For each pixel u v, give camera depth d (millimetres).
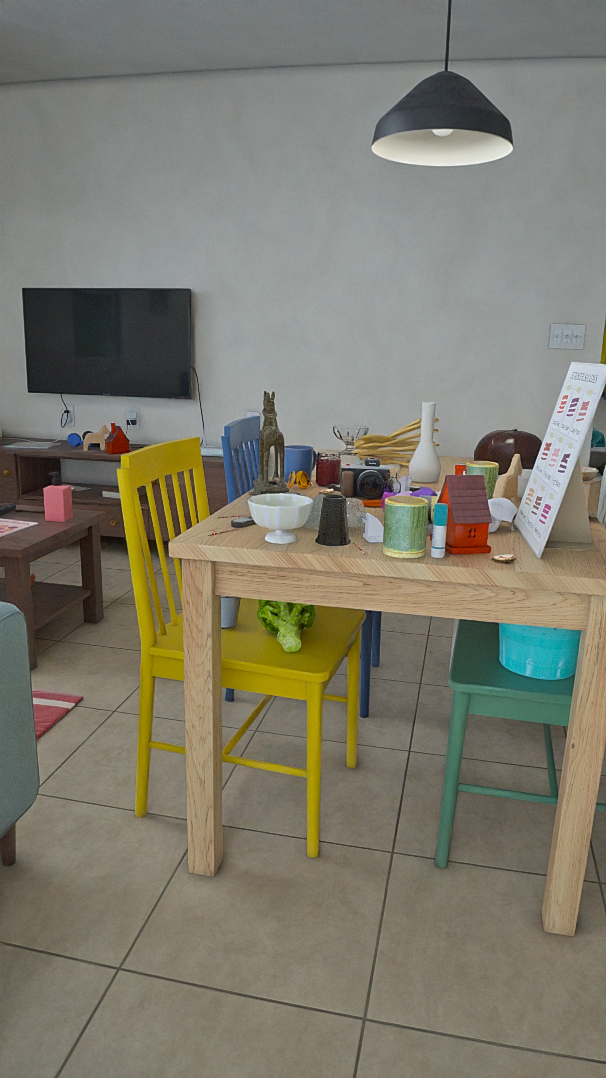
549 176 3428
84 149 3839
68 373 4042
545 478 1463
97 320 3934
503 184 3477
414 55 3343
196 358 3992
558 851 1407
